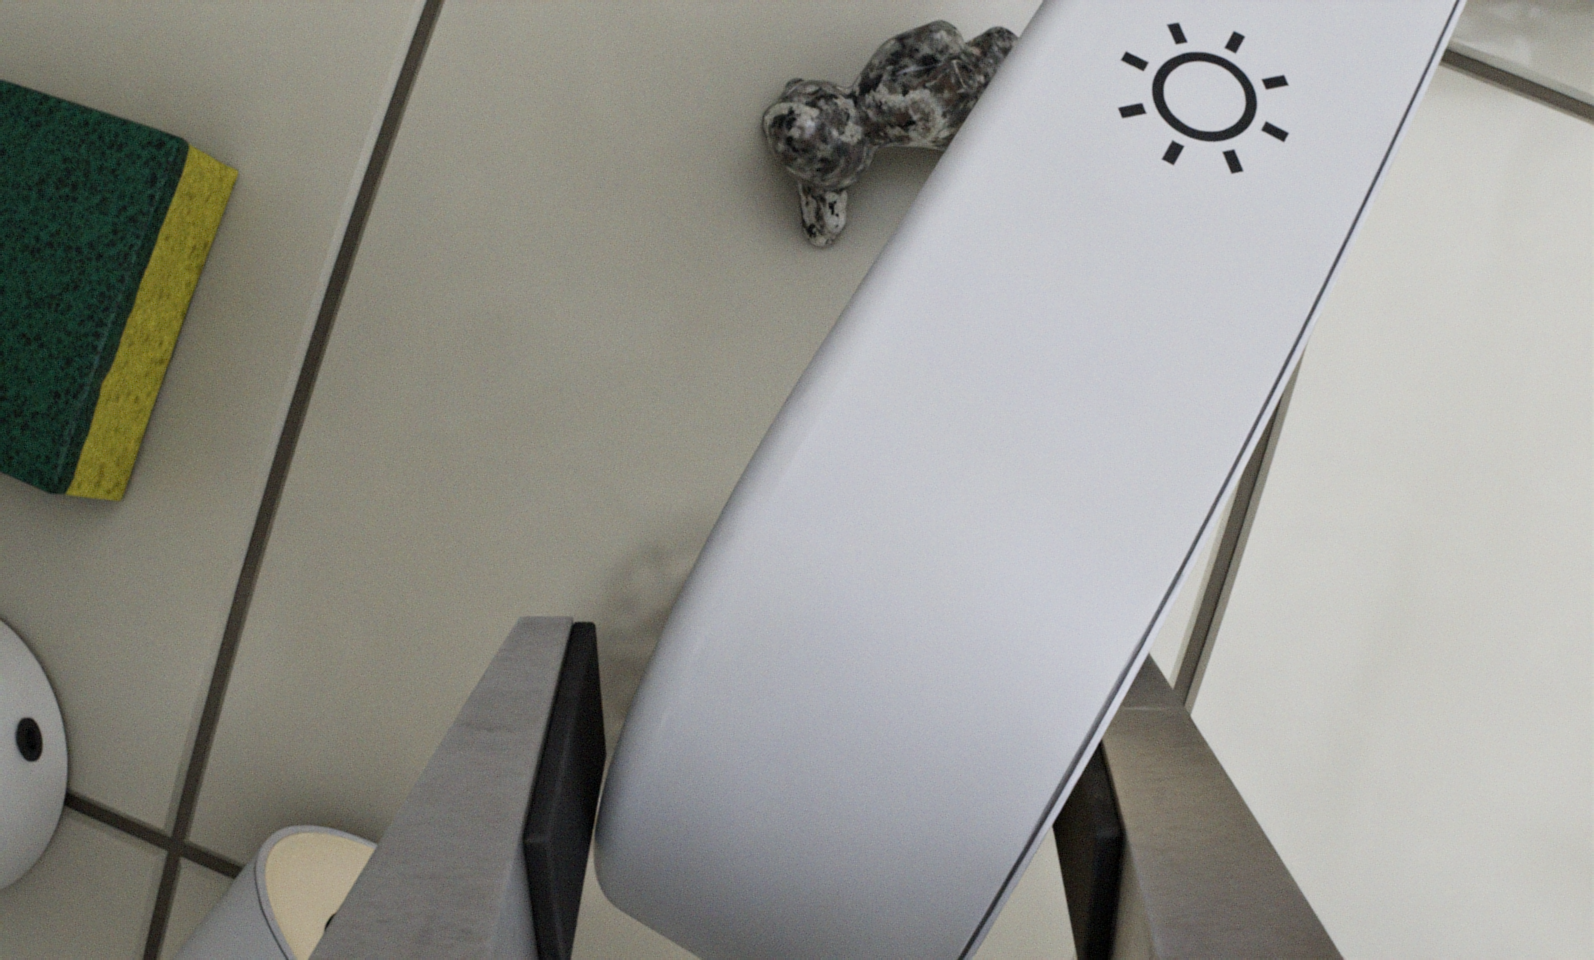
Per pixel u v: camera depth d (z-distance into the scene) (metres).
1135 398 0.127
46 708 0.321
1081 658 0.122
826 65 0.313
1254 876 0.115
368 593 0.321
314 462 0.322
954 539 0.125
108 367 0.298
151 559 0.325
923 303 0.130
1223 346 0.128
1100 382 0.128
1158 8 0.139
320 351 0.324
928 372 0.128
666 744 0.131
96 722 0.327
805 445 0.127
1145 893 0.114
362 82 0.321
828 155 0.286
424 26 0.322
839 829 0.128
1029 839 0.124
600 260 0.317
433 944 0.110
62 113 0.296
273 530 0.323
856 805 0.127
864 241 0.312
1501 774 0.301
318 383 0.322
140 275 0.297
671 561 0.316
